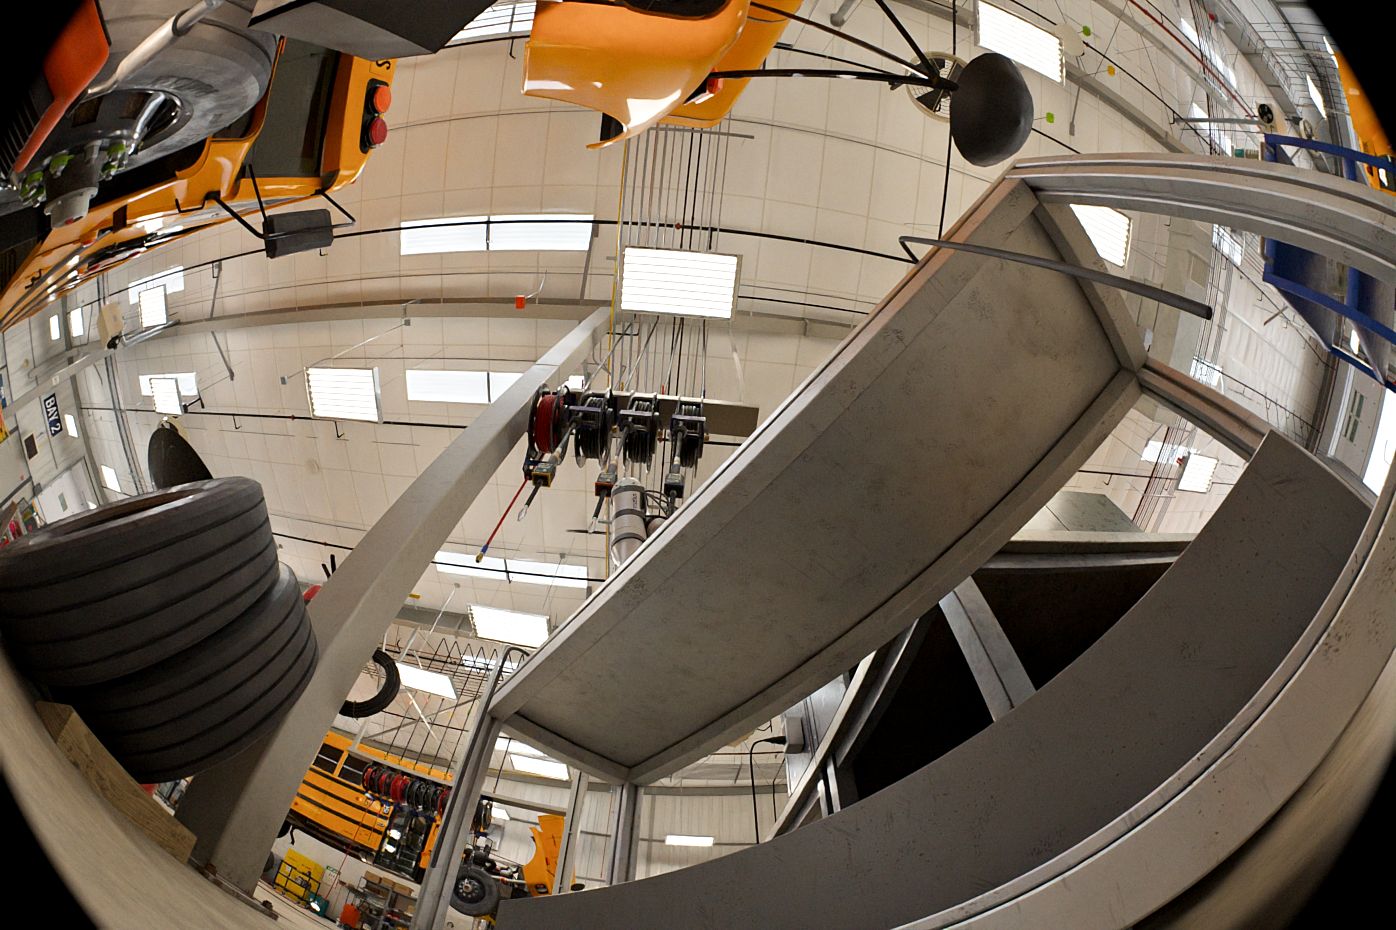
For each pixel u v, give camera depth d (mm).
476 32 5109
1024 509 577
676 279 4975
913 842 195
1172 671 137
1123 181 255
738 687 774
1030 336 516
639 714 814
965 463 592
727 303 5072
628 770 896
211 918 145
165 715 451
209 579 620
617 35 628
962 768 208
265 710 710
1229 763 60
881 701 971
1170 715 125
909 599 652
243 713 643
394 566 1673
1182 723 116
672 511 2052
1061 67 3233
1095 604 934
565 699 804
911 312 478
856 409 566
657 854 10939
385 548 1712
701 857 10956
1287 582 95
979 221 434
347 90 1725
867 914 176
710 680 767
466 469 2358
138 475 7076
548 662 707
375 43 392
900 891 175
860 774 1118
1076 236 422
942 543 645
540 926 343
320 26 287
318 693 1118
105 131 209
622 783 874
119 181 560
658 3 585
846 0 4473
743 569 665
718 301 5069
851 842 224
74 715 194
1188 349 5837
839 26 5274
